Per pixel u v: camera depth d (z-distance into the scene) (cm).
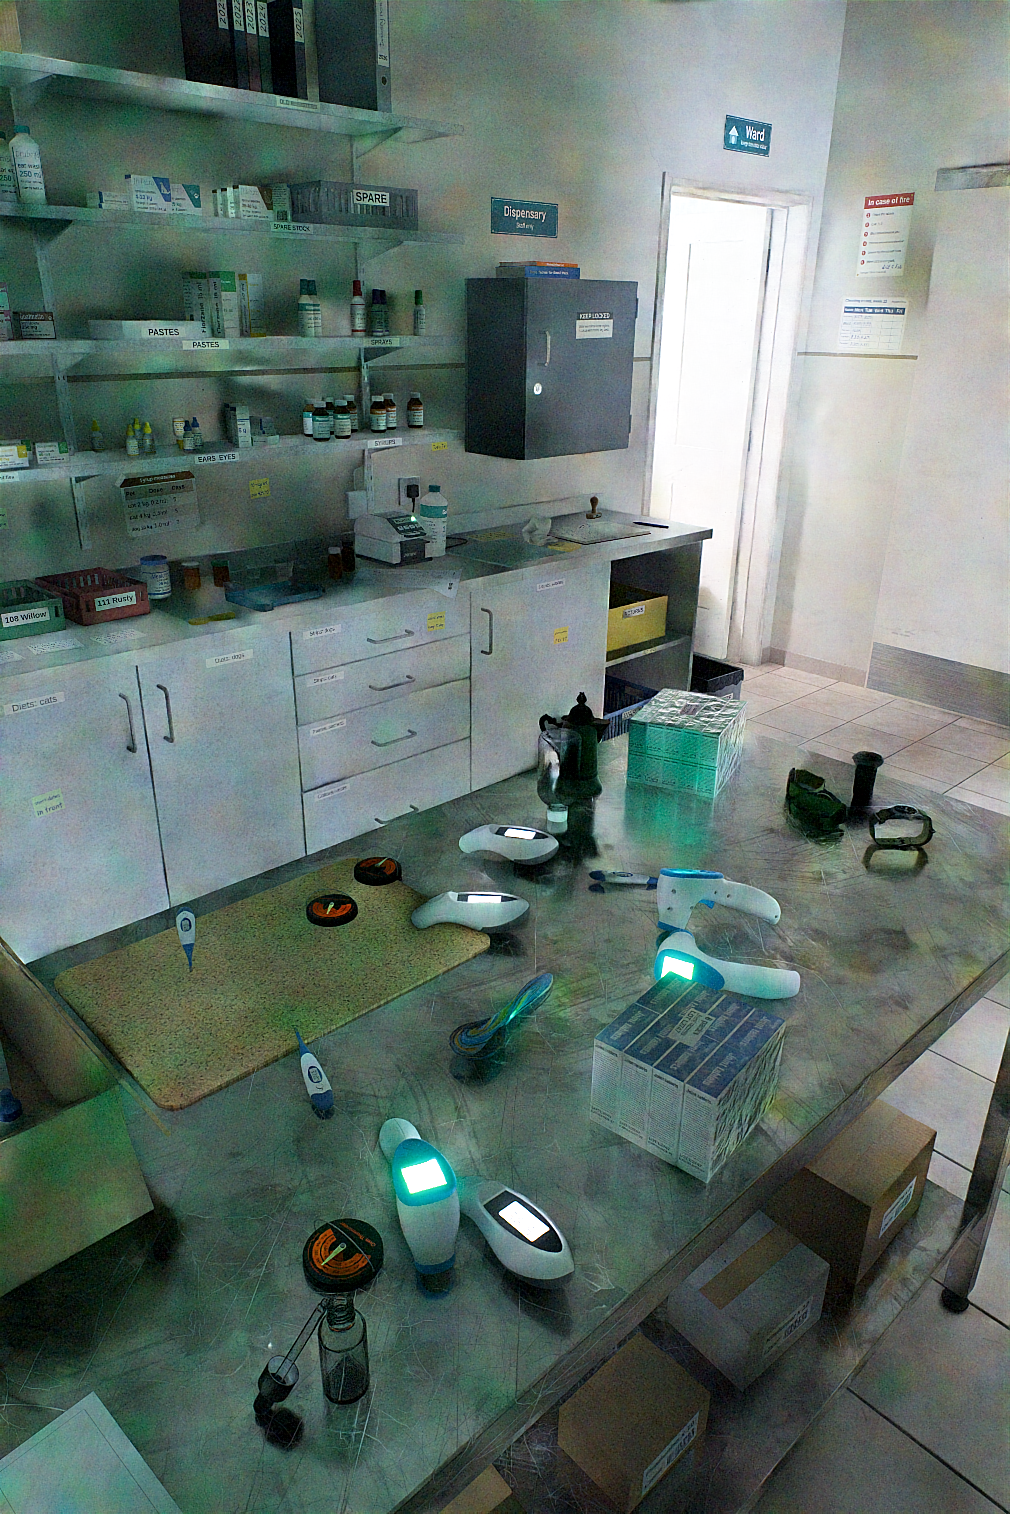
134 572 272.4
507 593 301.7
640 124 348.5
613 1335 78.0
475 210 313.5
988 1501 149.4
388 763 290.8
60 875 231.6
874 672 464.5
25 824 222.4
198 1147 91.3
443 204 305.1
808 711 446.7
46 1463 66.1
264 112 247.1
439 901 121.4
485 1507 106.0
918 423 420.5
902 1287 154.6
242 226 240.4
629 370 340.2
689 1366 142.7
